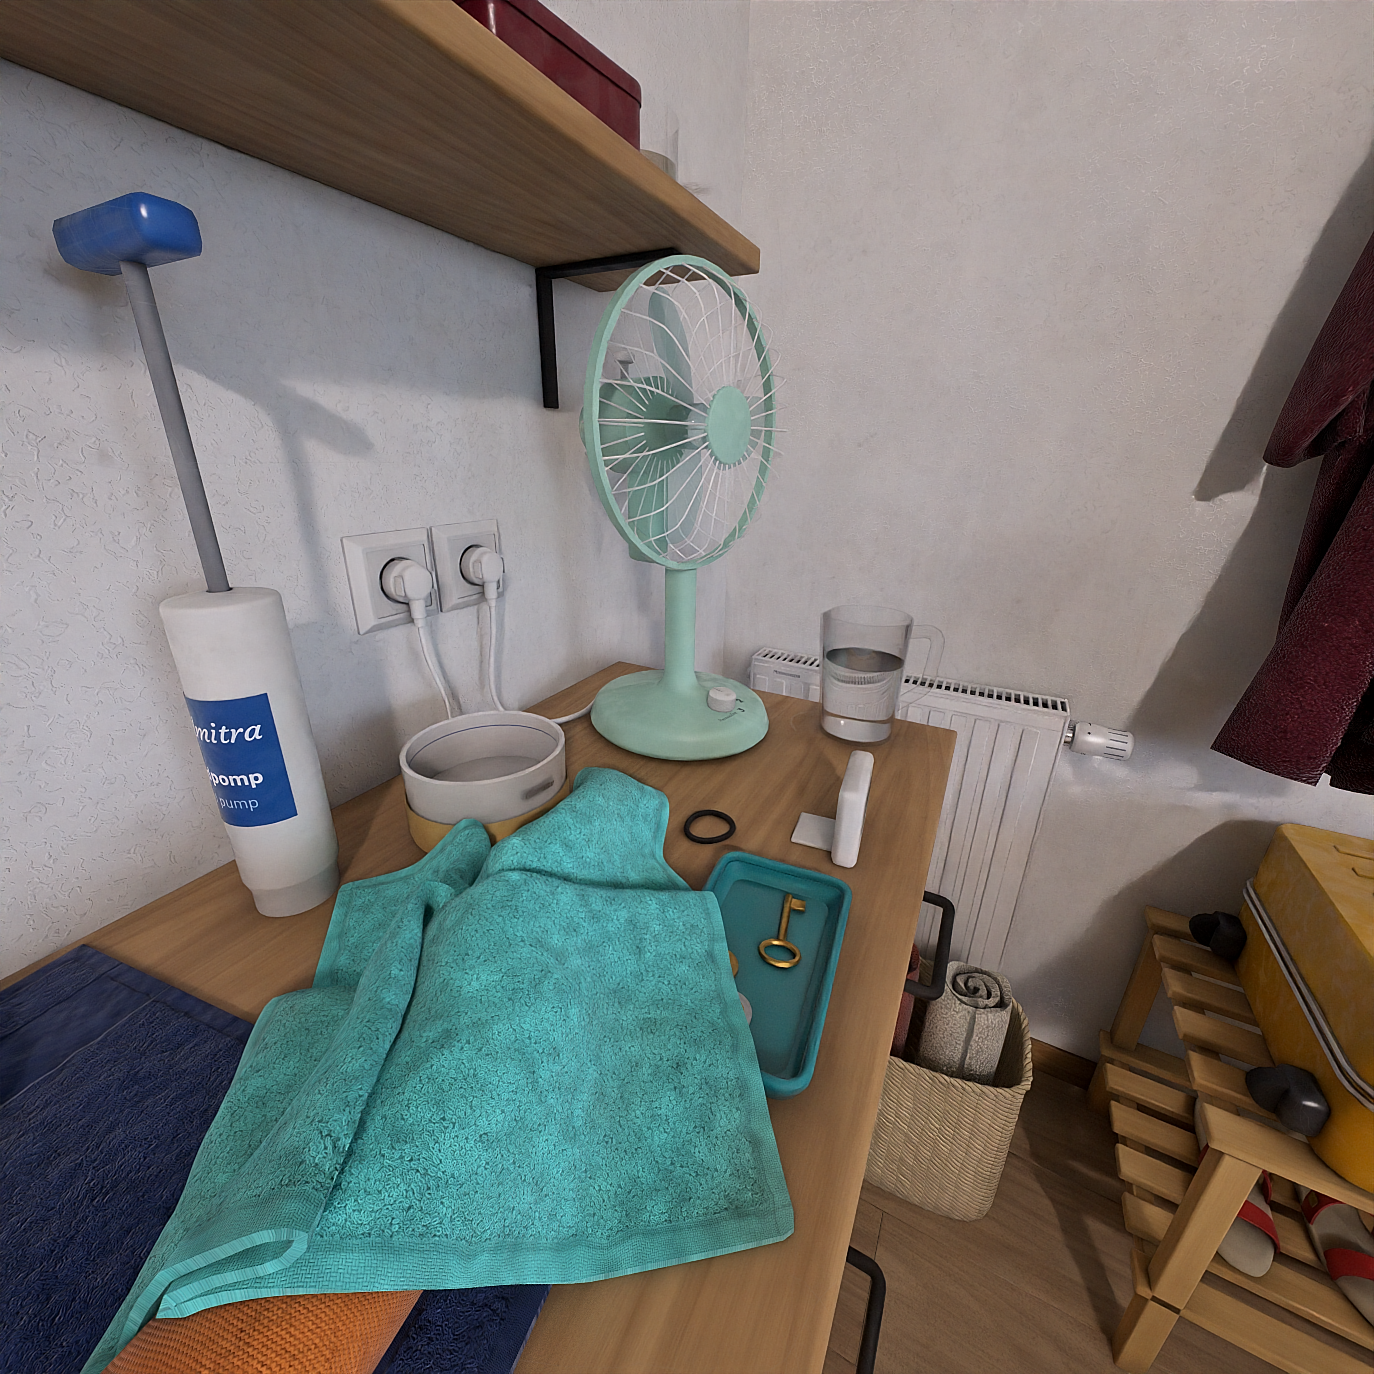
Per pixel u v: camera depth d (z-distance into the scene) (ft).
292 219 1.306
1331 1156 1.961
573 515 2.339
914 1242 2.954
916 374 2.957
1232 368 2.428
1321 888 2.247
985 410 2.868
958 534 3.088
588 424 1.446
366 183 1.328
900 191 2.763
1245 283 2.339
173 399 0.936
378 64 0.910
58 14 0.816
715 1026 0.926
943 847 3.312
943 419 2.962
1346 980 2.011
